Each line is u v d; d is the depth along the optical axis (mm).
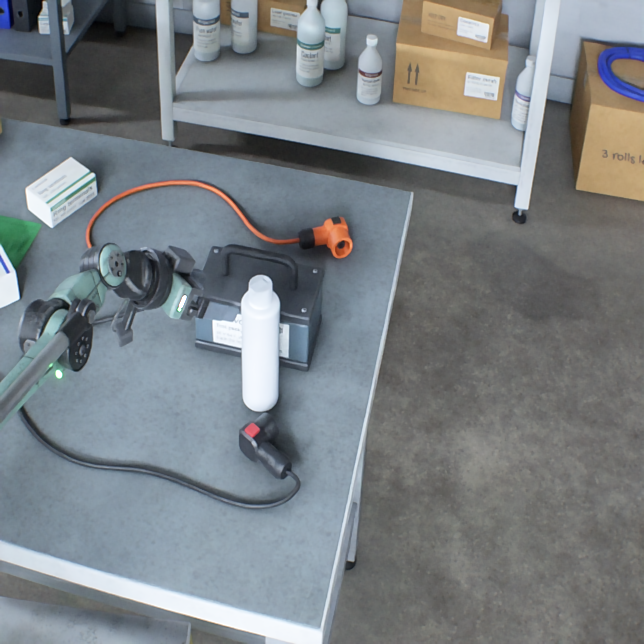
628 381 2588
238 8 3133
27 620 1240
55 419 1358
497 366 2604
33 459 1310
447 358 2615
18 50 3127
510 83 3189
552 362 2622
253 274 1434
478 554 2223
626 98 2982
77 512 1260
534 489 2348
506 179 2921
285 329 1404
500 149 2945
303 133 2989
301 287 1421
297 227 1644
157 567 1214
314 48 3034
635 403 2538
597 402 2536
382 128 2983
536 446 2434
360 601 2133
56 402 1378
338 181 1729
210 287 1413
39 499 1269
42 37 3182
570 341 2676
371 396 1417
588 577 2189
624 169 3047
